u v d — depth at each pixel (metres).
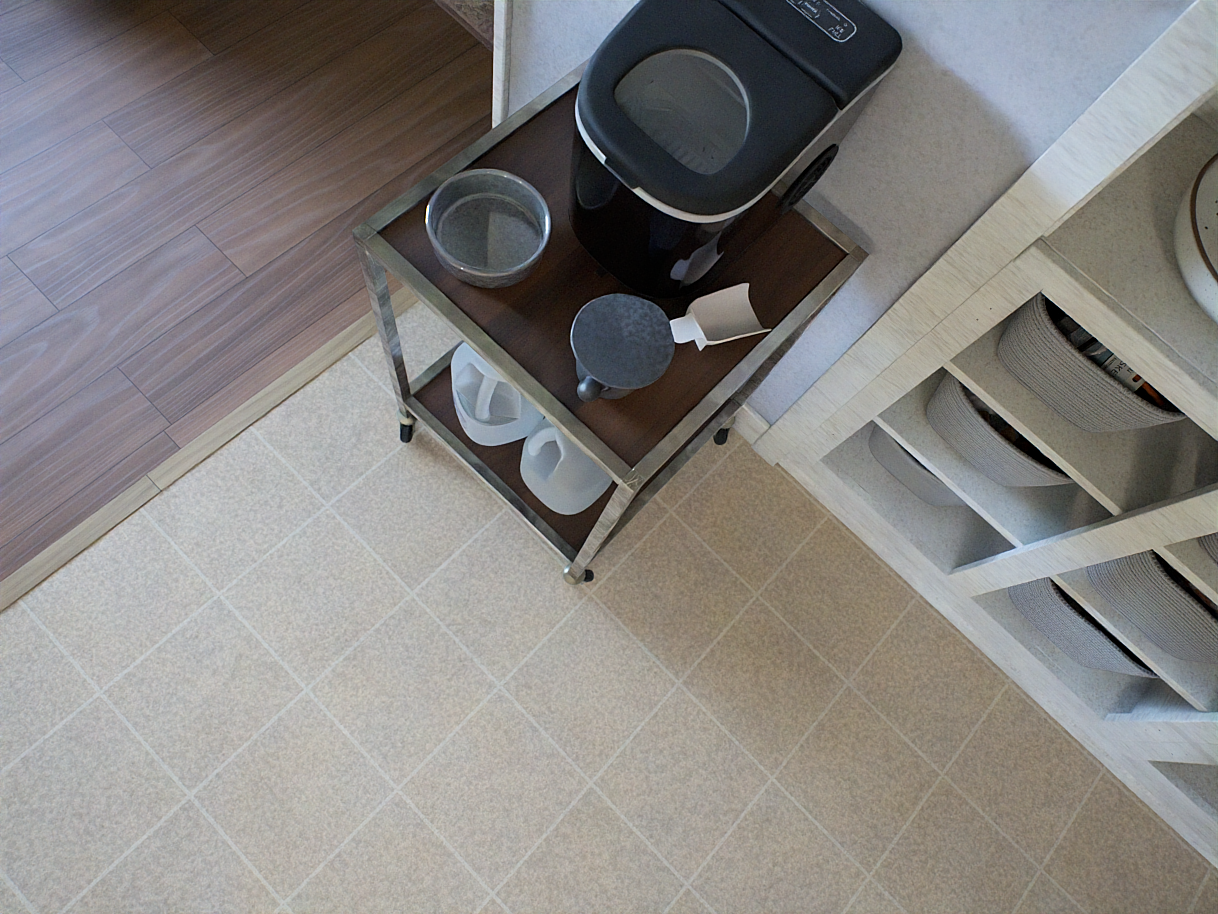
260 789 1.396
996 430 1.343
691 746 1.521
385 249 0.992
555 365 0.981
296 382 1.638
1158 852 1.585
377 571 1.542
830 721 1.574
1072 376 1.084
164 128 1.786
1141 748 1.487
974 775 1.581
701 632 1.594
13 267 1.634
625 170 0.824
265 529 1.538
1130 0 0.721
